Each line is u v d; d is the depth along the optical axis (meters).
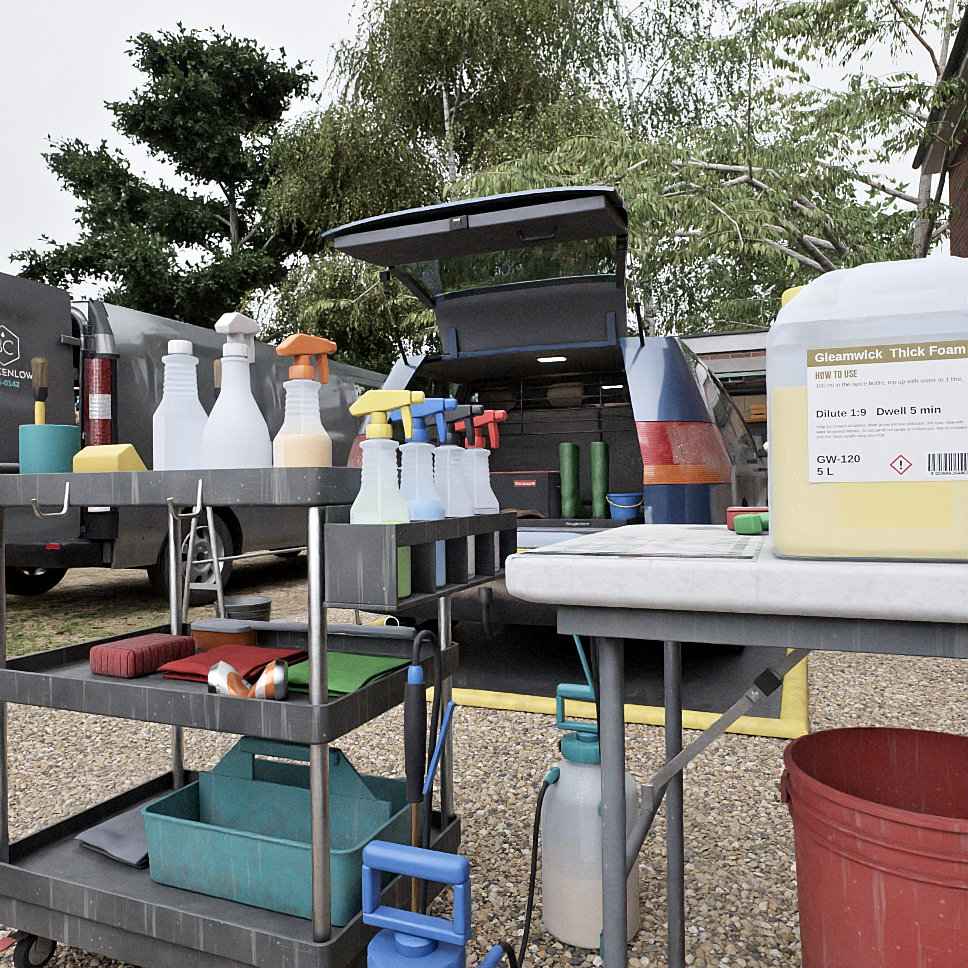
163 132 16.410
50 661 1.403
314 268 11.785
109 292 17.664
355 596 1.000
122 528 4.705
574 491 3.624
